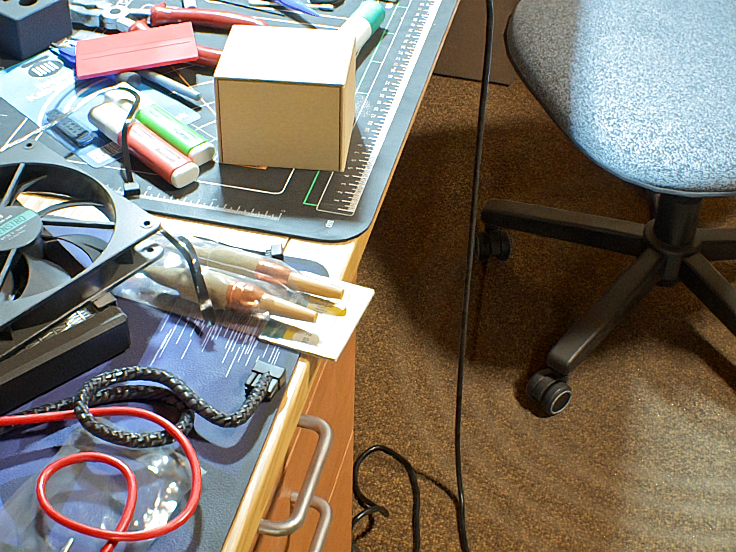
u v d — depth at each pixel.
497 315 1.855
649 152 1.410
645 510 1.569
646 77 1.500
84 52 0.959
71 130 0.892
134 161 0.873
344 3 1.061
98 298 0.716
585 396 1.727
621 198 2.089
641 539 1.532
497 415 1.697
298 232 0.814
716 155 1.386
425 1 1.067
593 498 1.585
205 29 1.022
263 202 0.838
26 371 0.673
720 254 1.824
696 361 1.785
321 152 0.858
